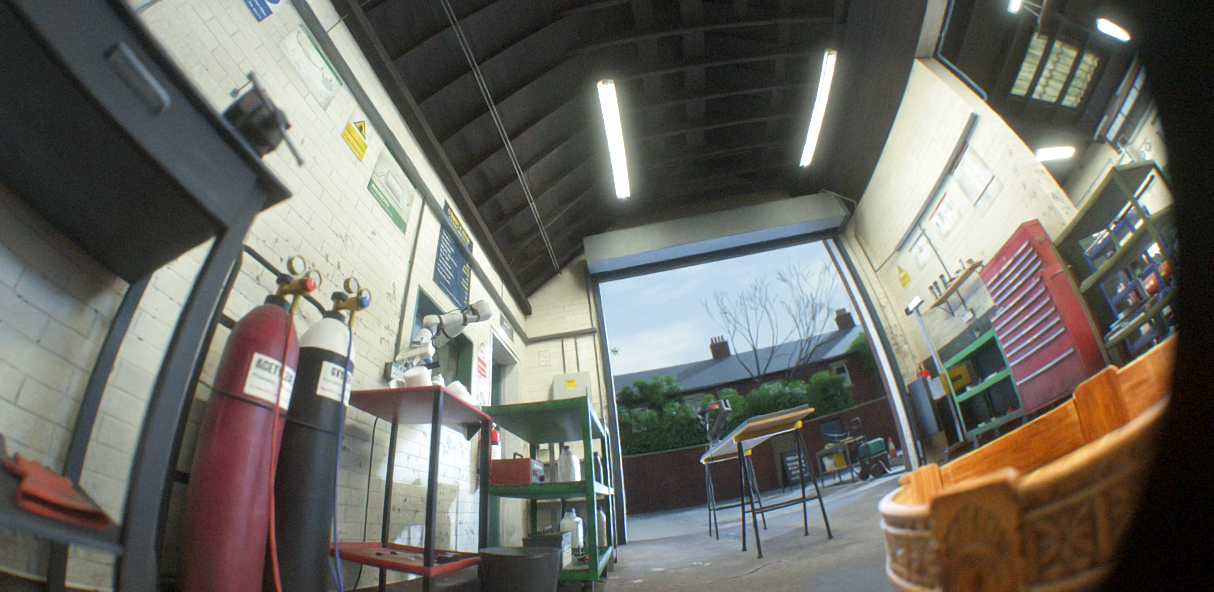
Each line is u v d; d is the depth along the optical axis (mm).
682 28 2697
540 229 4109
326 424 929
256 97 575
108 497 498
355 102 1895
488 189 3511
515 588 897
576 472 2253
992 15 1214
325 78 1639
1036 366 845
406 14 2142
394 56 2292
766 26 2853
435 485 995
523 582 905
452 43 2458
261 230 1200
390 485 1467
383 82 2197
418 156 2602
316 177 1533
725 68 3537
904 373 2615
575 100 3323
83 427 456
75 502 247
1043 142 1705
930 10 1422
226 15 1011
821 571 807
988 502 140
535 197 3844
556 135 3578
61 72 221
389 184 2152
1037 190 896
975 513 154
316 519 787
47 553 291
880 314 3045
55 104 251
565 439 2047
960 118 1540
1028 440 263
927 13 1459
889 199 2878
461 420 1517
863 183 3262
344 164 1748
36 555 263
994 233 1429
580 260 4954
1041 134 1630
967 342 1846
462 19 2303
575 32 2943
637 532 3971
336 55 1666
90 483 466
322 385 968
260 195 589
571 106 3455
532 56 2885
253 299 1125
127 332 670
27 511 157
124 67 304
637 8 2705
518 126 3264
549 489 1299
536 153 3577
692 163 5181
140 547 255
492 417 1577
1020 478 115
